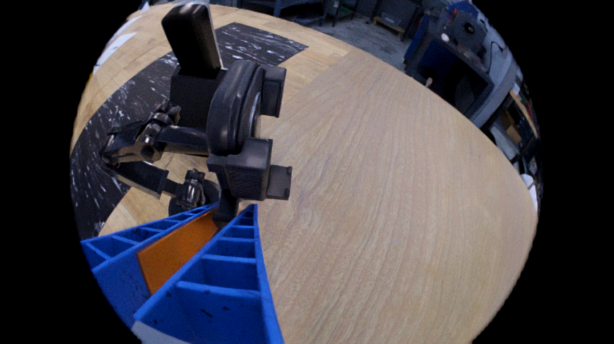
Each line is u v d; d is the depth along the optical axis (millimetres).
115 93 292
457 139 407
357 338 184
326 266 224
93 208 182
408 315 204
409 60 2155
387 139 347
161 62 359
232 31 466
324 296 206
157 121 105
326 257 229
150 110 287
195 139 108
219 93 71
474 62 1087
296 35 502
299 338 176
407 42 3040
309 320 189
